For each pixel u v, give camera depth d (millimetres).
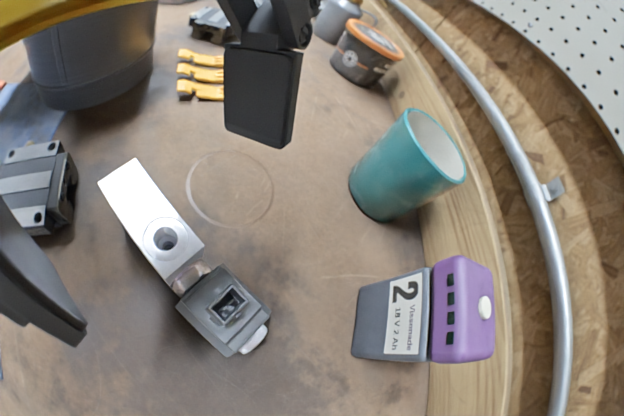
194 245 107
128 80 180
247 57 74
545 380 83
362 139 296
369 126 317
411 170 175
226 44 76
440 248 230
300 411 135
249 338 108
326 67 353
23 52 135
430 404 164
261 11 69
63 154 115
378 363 174
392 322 143
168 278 99
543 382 84
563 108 115
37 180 98
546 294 117
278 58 70
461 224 211
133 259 139
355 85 362
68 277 112
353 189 236
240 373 135
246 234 182
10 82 118
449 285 112
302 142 249
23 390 50
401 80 357
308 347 161
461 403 135
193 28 250
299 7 58
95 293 118
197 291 102
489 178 204
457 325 97
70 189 134
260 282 170
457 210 219
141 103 192
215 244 169
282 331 160
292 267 185
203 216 174
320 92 308
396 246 239
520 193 165
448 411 142
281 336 158
